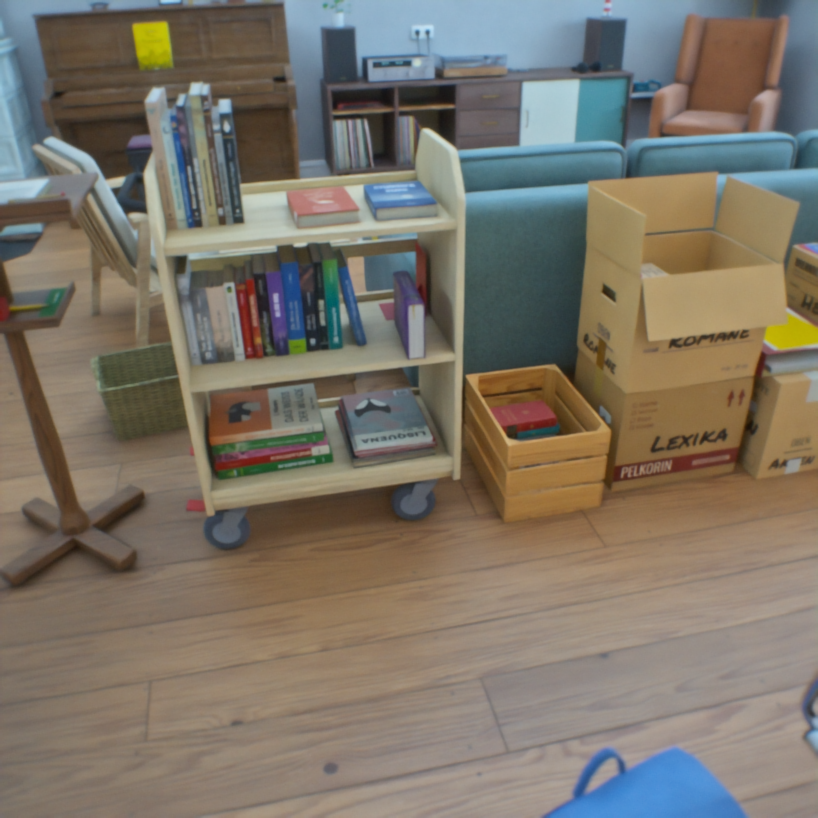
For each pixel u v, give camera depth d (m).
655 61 5.448
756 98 4.605
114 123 4.599
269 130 4.826
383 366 1.760
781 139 2.416
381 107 4.854
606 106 5.083
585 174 2.305
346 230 1.579
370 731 1.508
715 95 5.239
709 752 1.442
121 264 2.951
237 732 1.511
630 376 1.979
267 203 1.781
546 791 1.385
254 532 2.057
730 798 0.980
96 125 4.582
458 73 4.777
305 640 1.720
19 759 1.460
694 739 1.469
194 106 1.501
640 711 1.530
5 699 1.586
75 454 2.412
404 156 4.982
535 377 2.317
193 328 1.721
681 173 2.363
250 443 1.876
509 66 5.252
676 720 1.508
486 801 1.372
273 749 1.476
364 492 2.203
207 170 1.569
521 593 1.833
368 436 1.969
